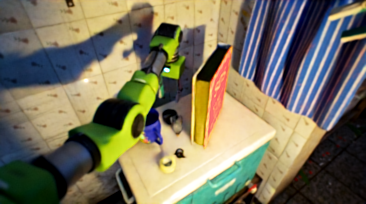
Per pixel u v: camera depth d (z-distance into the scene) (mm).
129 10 737
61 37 662
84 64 752
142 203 586
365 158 1474
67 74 737
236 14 885
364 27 418
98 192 1215
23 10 574
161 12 808
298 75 664
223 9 943
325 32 565
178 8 841
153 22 813
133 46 823
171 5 816
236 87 1062
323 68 635
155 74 493
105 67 805
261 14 747
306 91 696
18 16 575
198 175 652
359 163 1443
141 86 448
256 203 1242
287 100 758
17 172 233
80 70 756
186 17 886
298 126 812
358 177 1361
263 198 1204
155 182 634
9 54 611
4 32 578
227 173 738
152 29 828
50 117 791
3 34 579
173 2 815
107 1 679
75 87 781
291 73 728
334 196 1265
